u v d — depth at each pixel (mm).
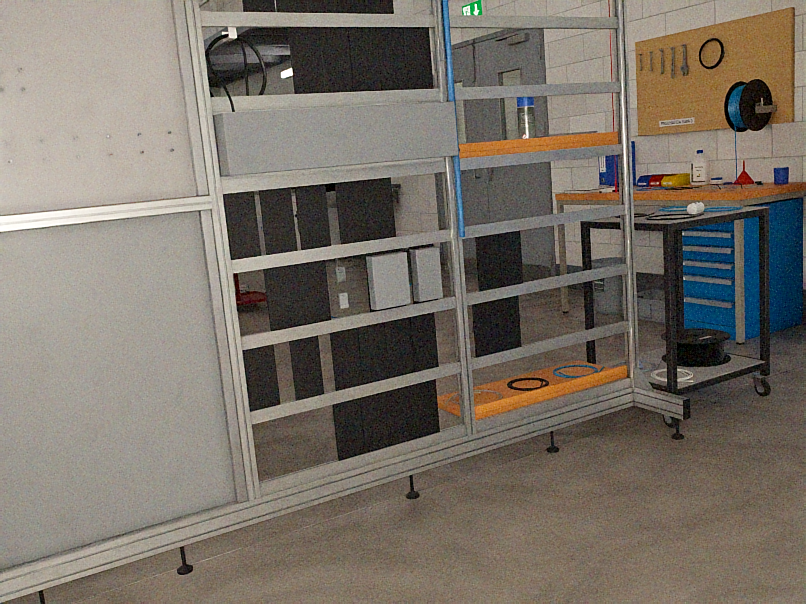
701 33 5149
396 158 2565
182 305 2378
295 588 2305
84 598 2352
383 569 2368
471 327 2927
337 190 2577
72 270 2213
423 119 2600
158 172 2300
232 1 12335
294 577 2367
